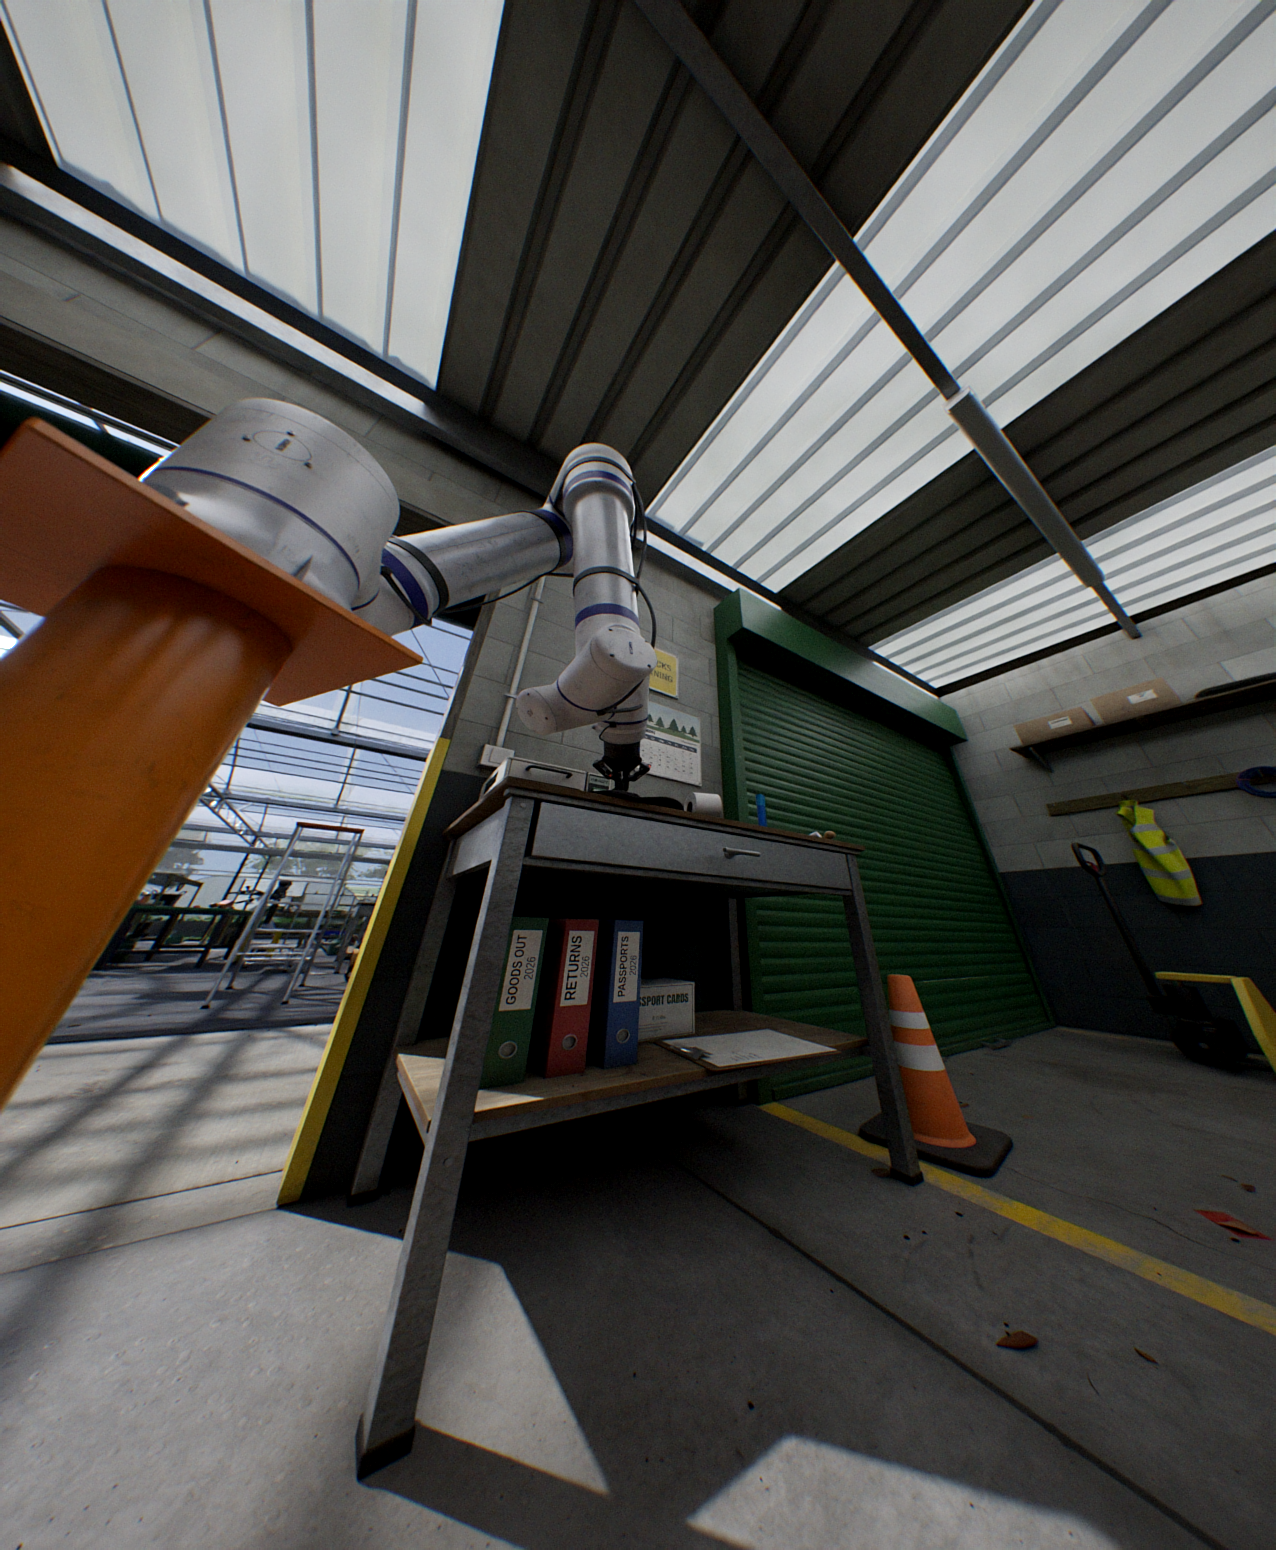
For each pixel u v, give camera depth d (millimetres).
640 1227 716
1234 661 2351
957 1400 460
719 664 2144
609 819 810
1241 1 961
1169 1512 373
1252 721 2235
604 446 769
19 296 1112
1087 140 1136
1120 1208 794
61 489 249
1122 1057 1811
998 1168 922
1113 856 2492
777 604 2661
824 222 1155
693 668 2055
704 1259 649
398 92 1120
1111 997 2328
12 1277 590
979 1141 1003
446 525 1582
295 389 1464
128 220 1283
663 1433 424
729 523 2298
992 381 1640
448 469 1705
